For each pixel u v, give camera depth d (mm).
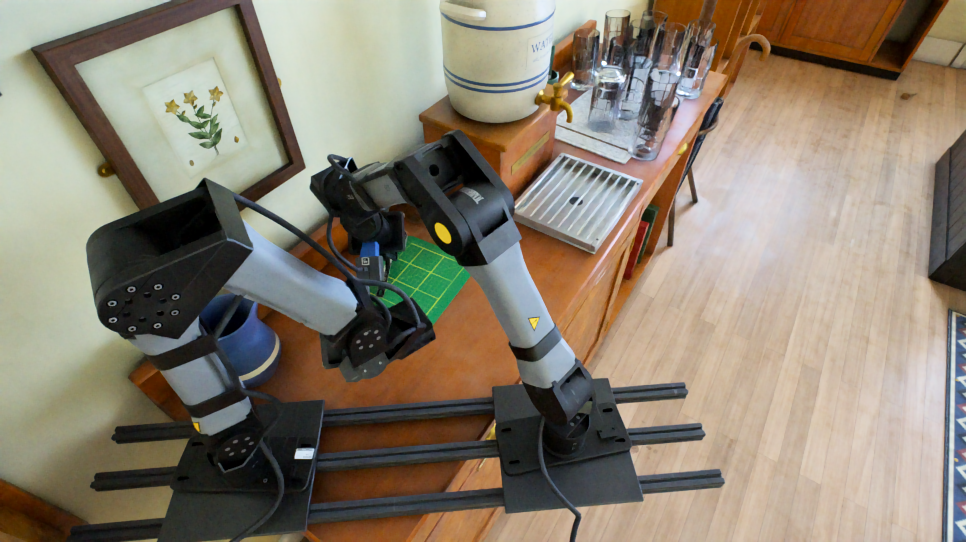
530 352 587
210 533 635
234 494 667
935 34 3404
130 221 430
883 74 3344
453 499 670
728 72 1851
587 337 1504
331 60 853
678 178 1806
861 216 2404
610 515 1491
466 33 874
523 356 600
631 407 1729
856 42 3292
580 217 1079
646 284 2115
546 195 1101
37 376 658
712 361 1854
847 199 2492
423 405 761
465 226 524
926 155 2745
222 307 762
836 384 1787
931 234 2306
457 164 573
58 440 719
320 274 563
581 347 1483
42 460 711
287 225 533
